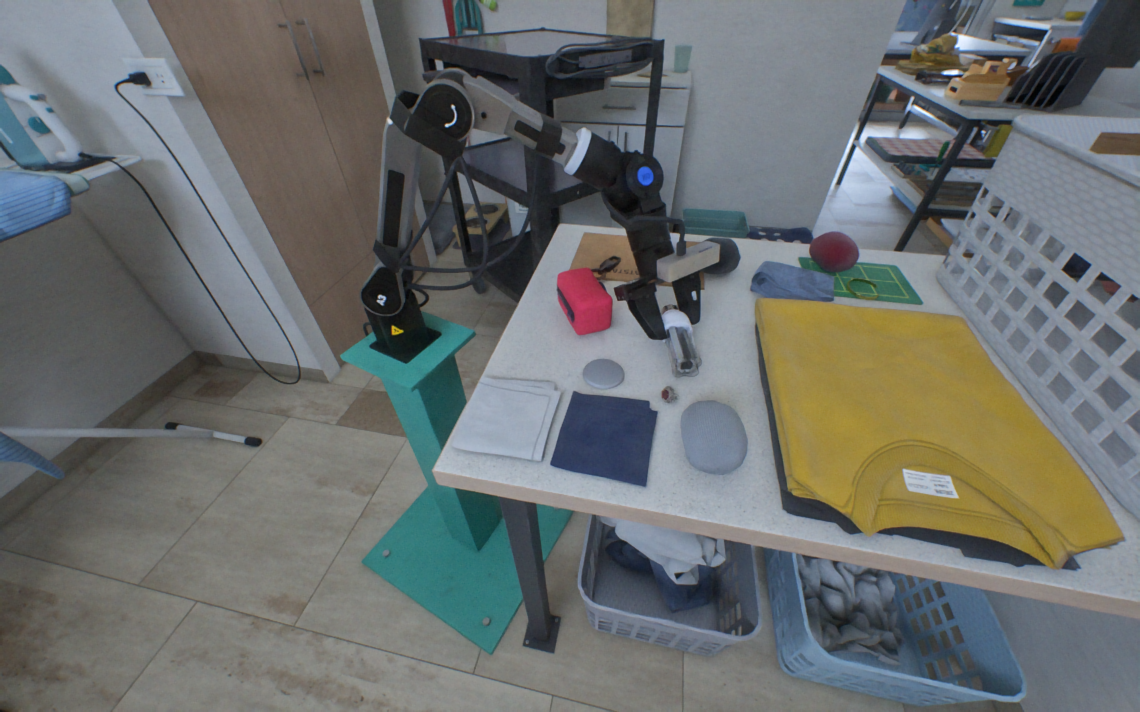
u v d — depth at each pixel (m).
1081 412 0.532
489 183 1.566
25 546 1.221
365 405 1.613
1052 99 1.841
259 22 1.229
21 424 1.277
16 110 0.948
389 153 0.513
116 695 0.964
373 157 1.787
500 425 0.519
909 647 1.017
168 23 1.011
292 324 1.505
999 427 0.468
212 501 1.321
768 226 2.550
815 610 0.994
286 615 1.083
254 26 1.216
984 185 0.675
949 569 0.400
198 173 1.156
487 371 0.601
